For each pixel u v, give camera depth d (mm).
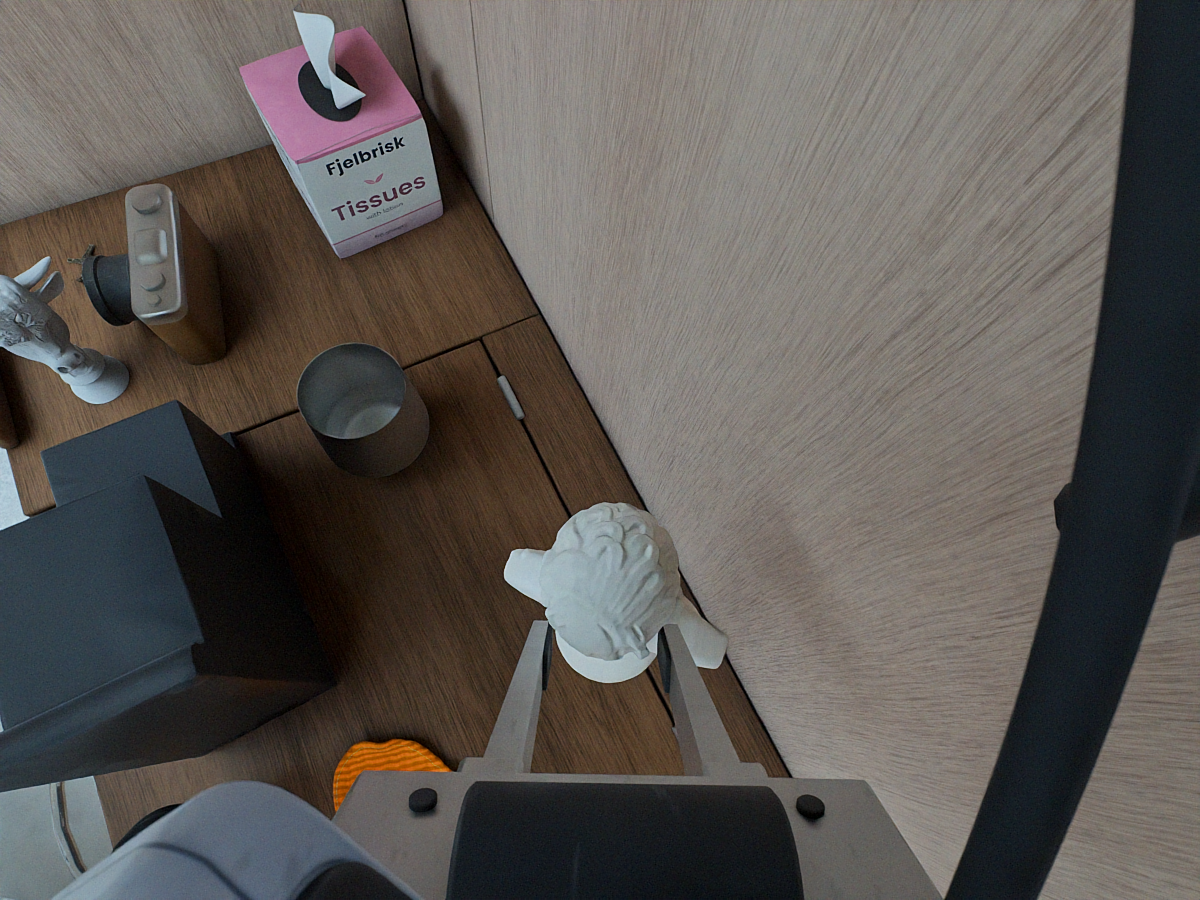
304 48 555
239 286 615
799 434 293
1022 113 147
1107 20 125
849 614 321
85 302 595
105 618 317
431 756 495
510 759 171
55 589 319
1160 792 192
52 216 620
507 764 169
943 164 170
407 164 579
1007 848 52
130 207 538
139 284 517
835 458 274
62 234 615
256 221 639
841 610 327
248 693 379
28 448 548
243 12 559
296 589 522
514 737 187
